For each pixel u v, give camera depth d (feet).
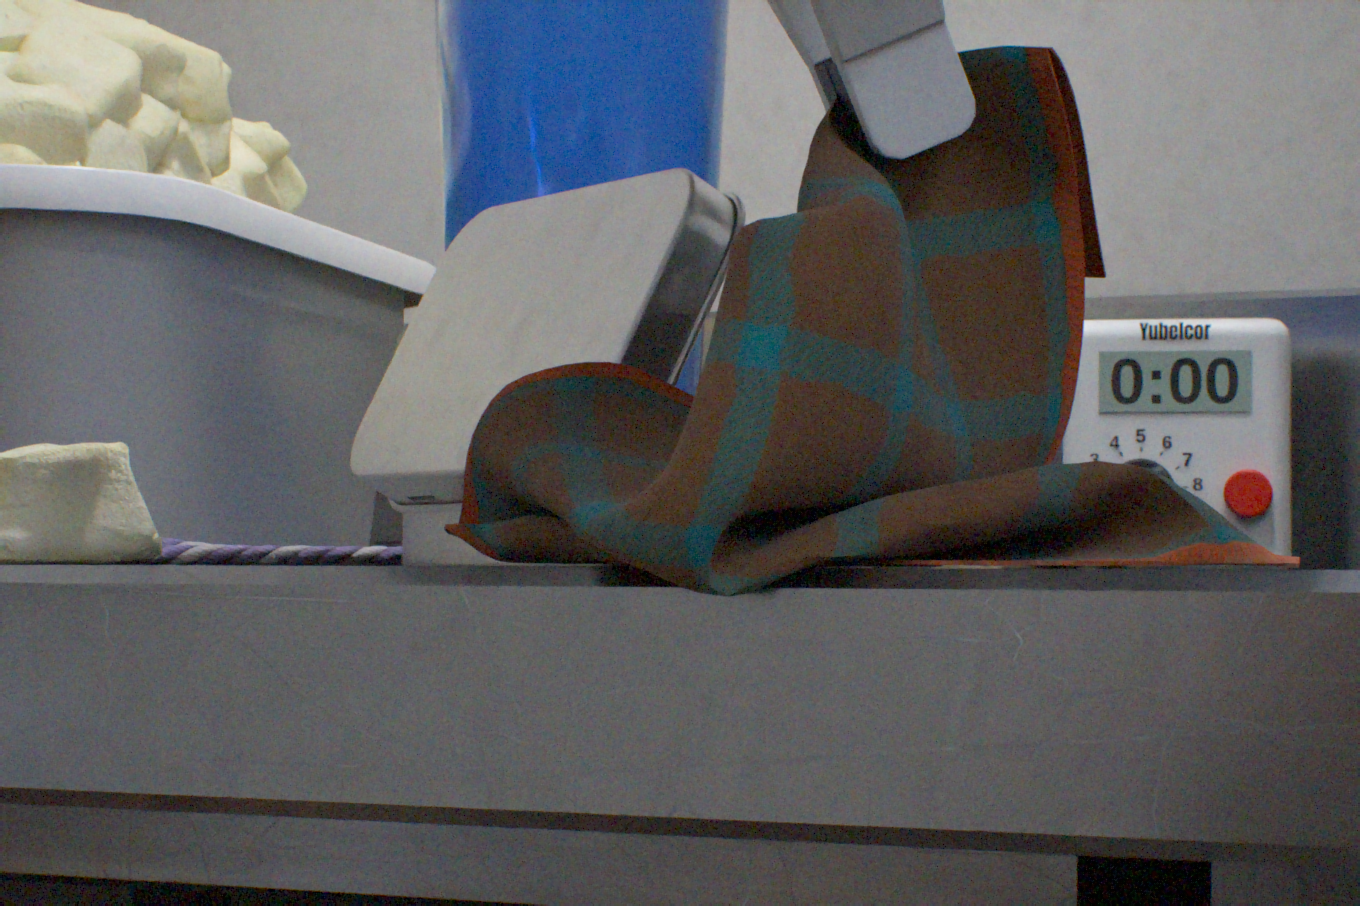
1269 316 3.528
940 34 1.599
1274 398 3.309
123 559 1.896
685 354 1.734
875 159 1.646
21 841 2.254
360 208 4.174
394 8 4.160
